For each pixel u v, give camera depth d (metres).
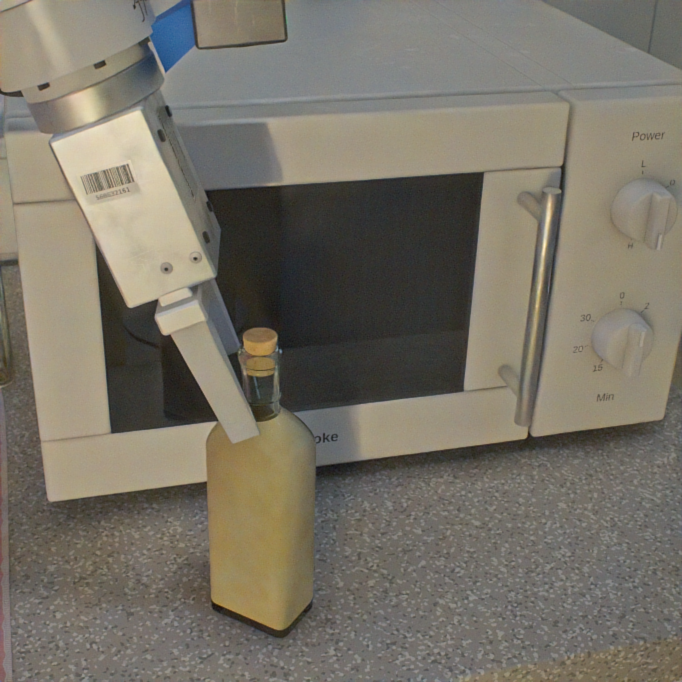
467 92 0.710
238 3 0.491
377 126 0.670
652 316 0.795
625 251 0.762
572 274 0.759
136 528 0.735
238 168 0.659
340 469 0.802
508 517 0.758
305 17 0.882
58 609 0.665
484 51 0.800
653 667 0.669
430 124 0.679
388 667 0.631
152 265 0.530
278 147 0.659
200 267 0.532
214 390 0.567
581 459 0.823
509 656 0.642
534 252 0.700
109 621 0.657
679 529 0.751
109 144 0.503
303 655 0.638
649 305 0.790
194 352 0.552
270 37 0.499
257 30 0.497
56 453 0.717
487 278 0.742
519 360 0.782
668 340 0.810
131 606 0.669
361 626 0.660
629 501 0.778
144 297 0.536
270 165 0.663
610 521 0.757
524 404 0.746
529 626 0.664
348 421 0.767
